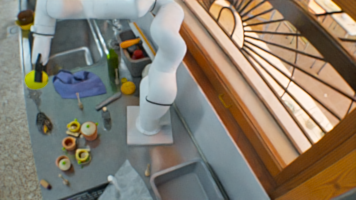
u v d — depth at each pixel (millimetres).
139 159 1107
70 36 1736
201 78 1120
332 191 542
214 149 1042
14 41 2557
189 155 1153
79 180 1006
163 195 1022
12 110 2059
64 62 1761
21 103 2118
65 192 965
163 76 839
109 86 1320
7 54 2432
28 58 1359
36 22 778
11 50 2473
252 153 933
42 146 1065
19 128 1972
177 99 1264
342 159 499
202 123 1078
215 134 997
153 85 830
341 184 512
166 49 753
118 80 1319
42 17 770
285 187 721
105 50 1475
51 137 1099
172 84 837
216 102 1053
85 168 1042
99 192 922
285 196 718
